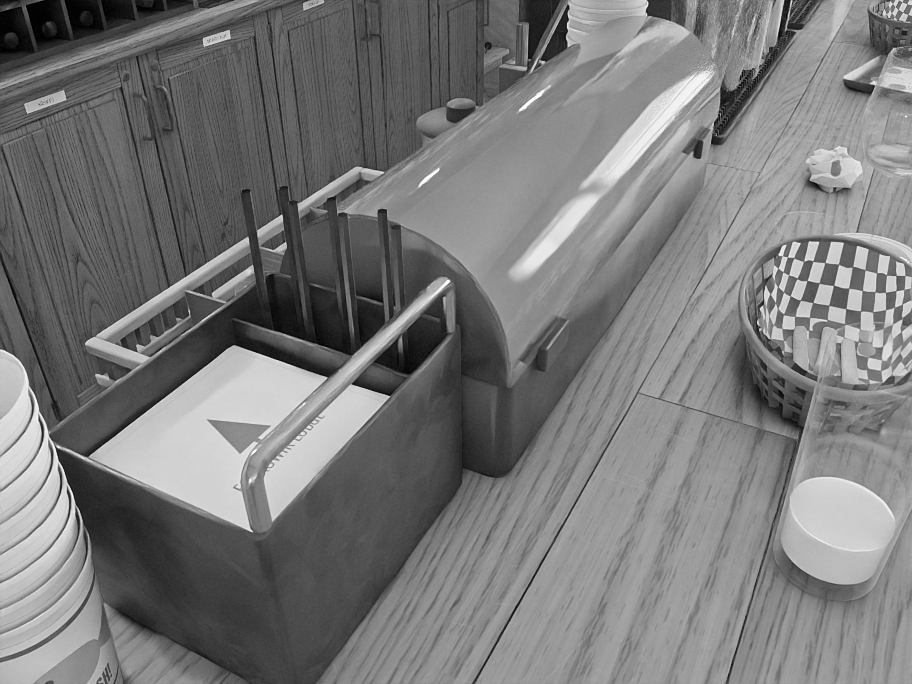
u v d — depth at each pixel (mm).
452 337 476
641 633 459
